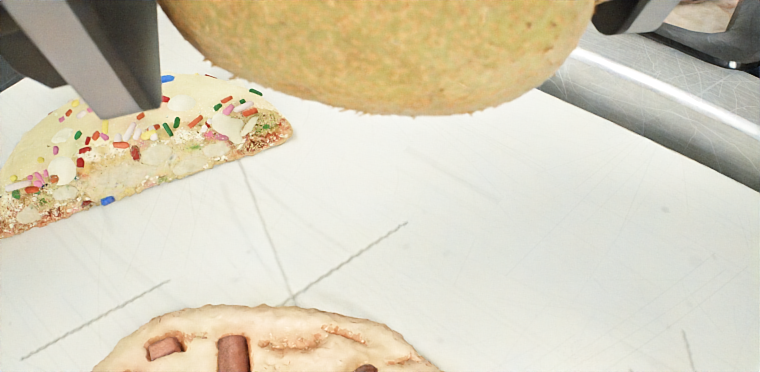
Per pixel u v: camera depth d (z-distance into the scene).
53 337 0.116
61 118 0.145
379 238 0.136
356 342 0.103
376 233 0.137
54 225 0.140
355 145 0.160
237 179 0.151
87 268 0.130
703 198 0.143
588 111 0.179
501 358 0.113
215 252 0.133
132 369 0.098
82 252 0.133
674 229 0.136
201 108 0.146
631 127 0.171
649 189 0.146
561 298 0.123
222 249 0.134
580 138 0.161
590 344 0.114
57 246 0.135
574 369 0.110
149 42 0.062
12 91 0.186
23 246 0.135
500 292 0.124
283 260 0.132
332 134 0.163
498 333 0.117
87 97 0.055
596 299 0.122
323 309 0.122
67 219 0.141
